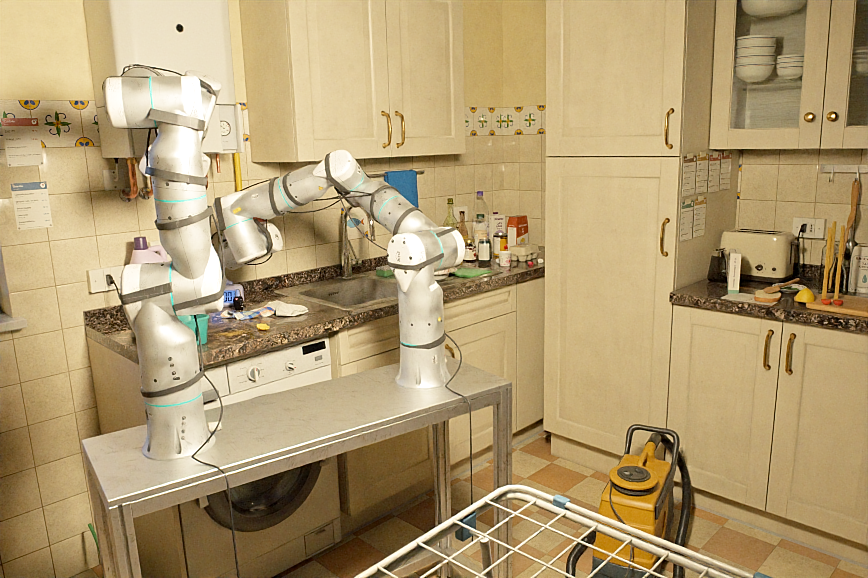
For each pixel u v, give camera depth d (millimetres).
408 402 1741
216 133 2256
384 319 2476
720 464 2520
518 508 2731
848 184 2559
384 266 3014
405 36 2697
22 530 2217
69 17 2119
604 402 2847
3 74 2012
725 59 2492
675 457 2408
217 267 1439
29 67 2059
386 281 2852
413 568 2178
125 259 2348
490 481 2956
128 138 2059
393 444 2597
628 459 2400
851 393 2154
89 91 2193
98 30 2087
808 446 2279
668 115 2397
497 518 1958
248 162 2637
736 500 2497
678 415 2610
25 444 2192
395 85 2689
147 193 2335
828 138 2294
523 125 3603
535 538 2520
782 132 2396
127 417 2121
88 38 2158
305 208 2855
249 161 2640
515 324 3050
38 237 2141
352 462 2457
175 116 1309
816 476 2276
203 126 1357
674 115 2417
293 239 2833
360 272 3067
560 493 2837
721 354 2446
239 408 1732
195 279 1411
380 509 2684
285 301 2540
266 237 2145
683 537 2362
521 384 3145
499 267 3088
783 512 2376
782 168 2720
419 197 3320
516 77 3584
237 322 2256
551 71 2752
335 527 2479
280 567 2322
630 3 2461
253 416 1678
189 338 1456
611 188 2651
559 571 913
